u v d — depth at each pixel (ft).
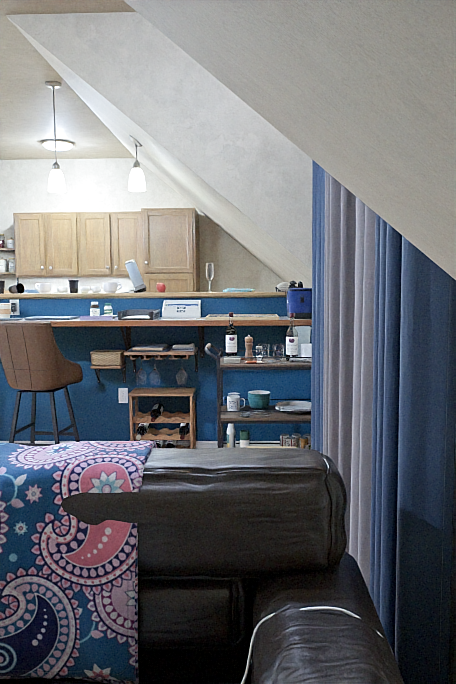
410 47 2.032
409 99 2.372
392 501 5.375
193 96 11.482
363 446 6.953
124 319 13.933
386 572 5.457
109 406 15.393
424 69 2.091
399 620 5.052
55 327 15.233
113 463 4.481
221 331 15.123
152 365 15.257
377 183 3.650
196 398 15.308
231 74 3.873
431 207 3.316
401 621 5.036
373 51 2.242
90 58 11.468
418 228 3.859
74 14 11.398
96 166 24.734
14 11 11.300
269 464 4.492
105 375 15.317
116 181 24.770
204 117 11.514
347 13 2.137
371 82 2.486
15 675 4.431
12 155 23.994
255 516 4.296
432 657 4.918
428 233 3.795
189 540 4.293
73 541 4.321
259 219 11.672
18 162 24.808
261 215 11.663
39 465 4.474
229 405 12.941
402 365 4.870
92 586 4.322
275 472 4.424
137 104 11.526
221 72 4.003
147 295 14.966
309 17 2.377
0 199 24.977
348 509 8.424
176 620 4.410
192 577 4.510
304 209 11.629
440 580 4.837
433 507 4.820
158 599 4.423
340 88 2.778
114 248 23.969
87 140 21.560
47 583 4.364
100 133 20.564
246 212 11.666
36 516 4.328
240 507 4.288
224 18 3.074
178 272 22.997
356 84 2.611
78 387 15.367
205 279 25.057
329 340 9.444
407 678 5.042
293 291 13.963
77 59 11.477
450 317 4.644
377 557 5.724
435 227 3.581
